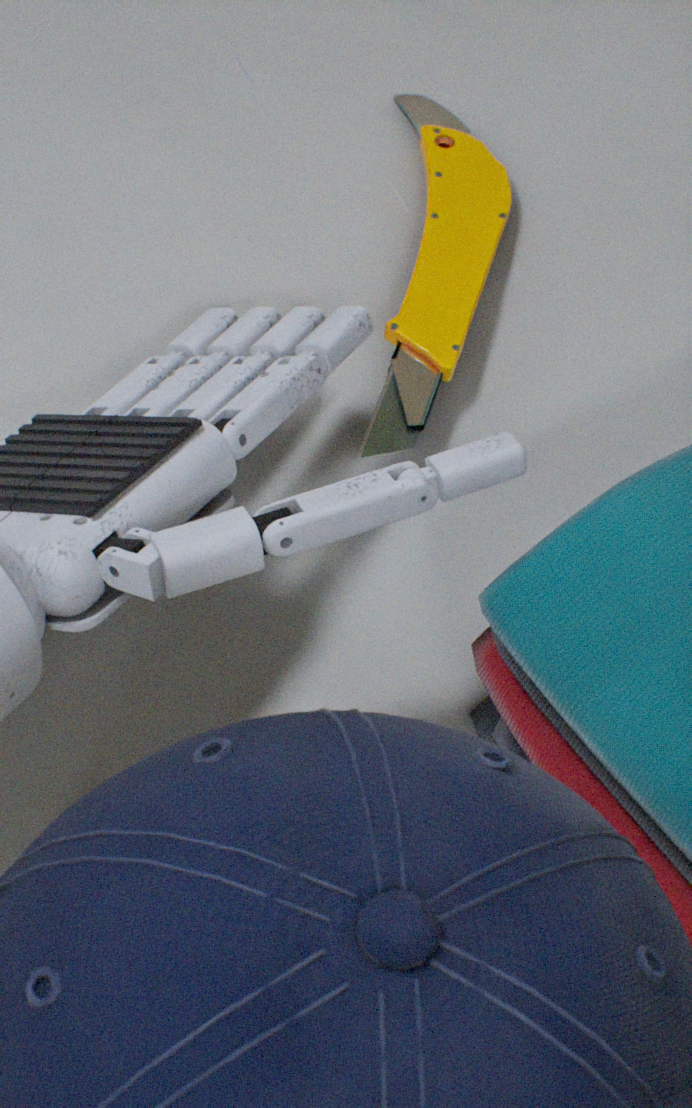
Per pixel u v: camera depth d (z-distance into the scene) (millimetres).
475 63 974
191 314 887
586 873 488
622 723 699
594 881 488
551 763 744
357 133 946
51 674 798
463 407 876
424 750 501
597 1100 462
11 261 894
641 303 911
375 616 823
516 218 929
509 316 901
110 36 963
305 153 937
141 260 900
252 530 699
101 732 788
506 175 925
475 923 465
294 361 789
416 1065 448
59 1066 457
